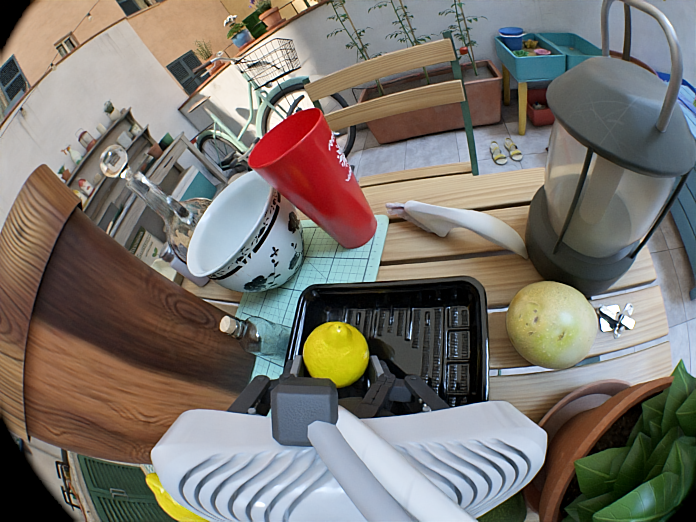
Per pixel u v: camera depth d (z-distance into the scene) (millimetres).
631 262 131
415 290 215
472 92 1188
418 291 214
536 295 148
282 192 219
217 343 221
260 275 253
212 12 4116
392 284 219
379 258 288
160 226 1698
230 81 1593
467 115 548
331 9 1118
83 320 94
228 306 352
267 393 143
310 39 1308
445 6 1017
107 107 1039
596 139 81
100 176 1066
